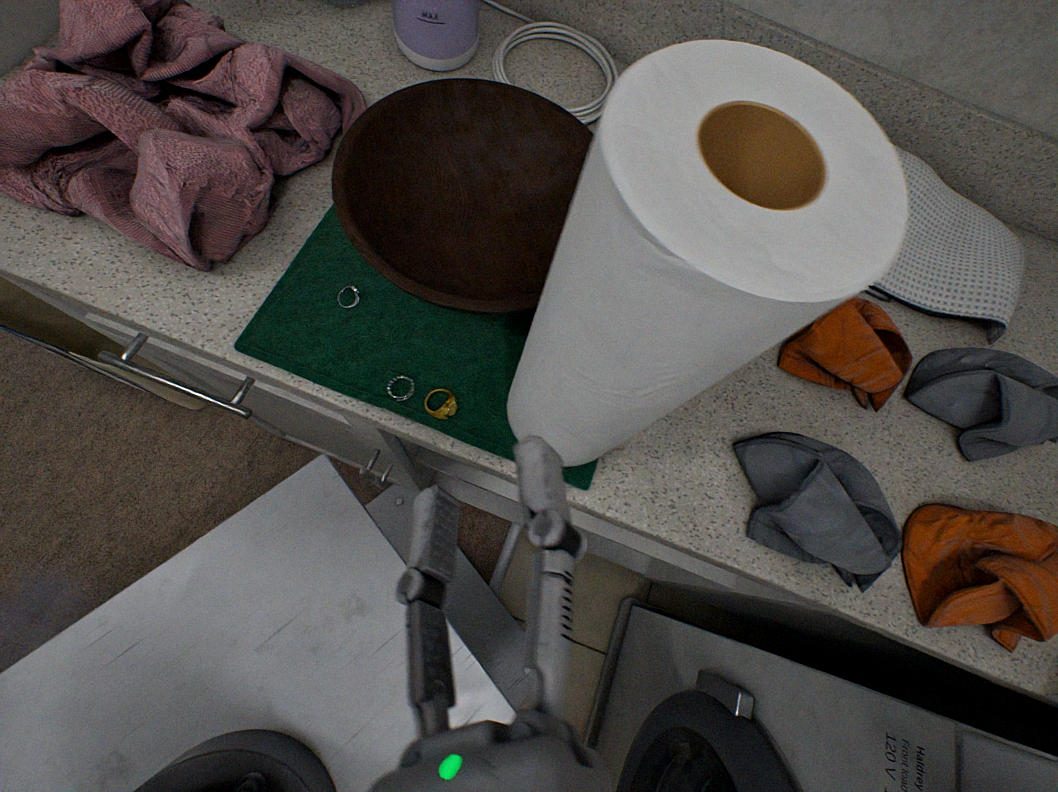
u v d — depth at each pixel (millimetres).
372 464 635
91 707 423
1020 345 516
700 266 121
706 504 396
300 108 398
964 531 394
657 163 129
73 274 374
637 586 1244
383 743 447
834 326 417
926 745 440
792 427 435
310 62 415
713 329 142
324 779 420
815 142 143
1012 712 874
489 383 396
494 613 1154
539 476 148
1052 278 560
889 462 440
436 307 412
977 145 518
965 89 491
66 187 355
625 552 1191
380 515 1186
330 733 443
